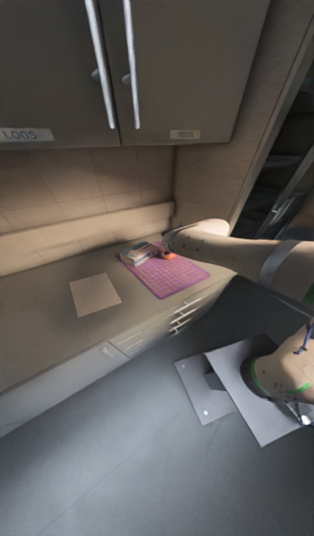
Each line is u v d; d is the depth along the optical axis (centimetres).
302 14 33.4
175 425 92.3
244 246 30.4
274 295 165.0
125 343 75.7
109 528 68.1
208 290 84.0
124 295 66.8
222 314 149.7
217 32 33.3
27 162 53.7
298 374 37.7
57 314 59.9
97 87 30.3
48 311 61.0
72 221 72.1
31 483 77.2
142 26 27.9
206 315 149.1
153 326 79.5
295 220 116.6
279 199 82.6
